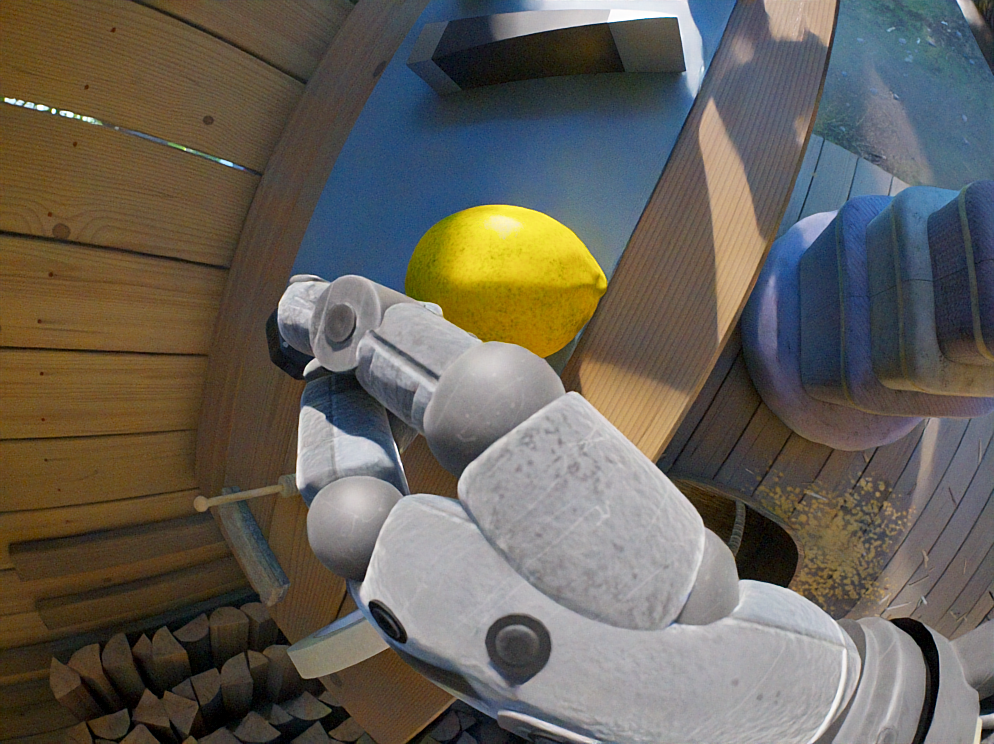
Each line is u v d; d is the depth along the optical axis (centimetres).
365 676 28.1
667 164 17.2
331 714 55.9
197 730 36.0
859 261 38.3
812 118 13.2
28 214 17.0
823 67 12.2
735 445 84.9
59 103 14.6
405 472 25.1
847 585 64.2
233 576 64.0
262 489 27.0
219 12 22.9
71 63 13.3
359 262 27.4
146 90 22.2
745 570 78.5
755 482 81.2
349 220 28.4
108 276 28.7
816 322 54.0
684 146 16.7
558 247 14.0
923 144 53.0
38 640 22.5
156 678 42.8
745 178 15.2
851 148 66.4
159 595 47.2
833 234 43.7
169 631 51.2
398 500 5.6
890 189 61.5
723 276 16.0
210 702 40.3
